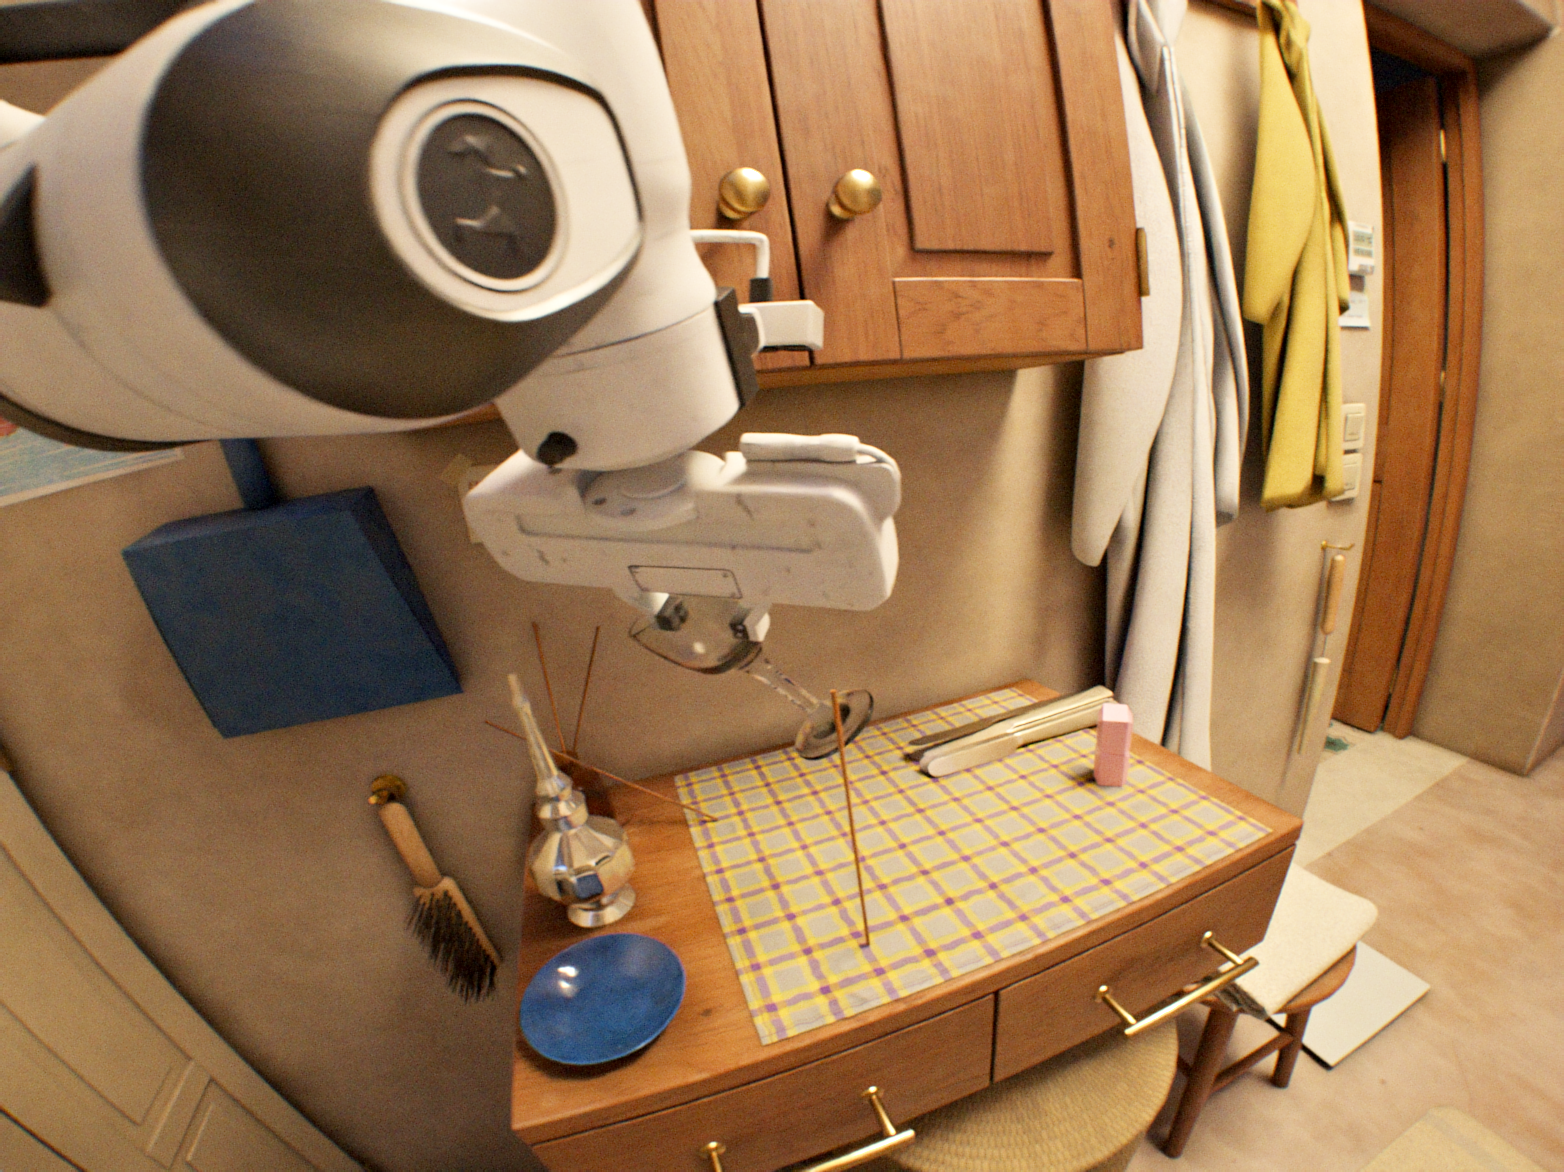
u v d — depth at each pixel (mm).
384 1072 638
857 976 363
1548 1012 752
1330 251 628
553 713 544
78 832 460
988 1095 470
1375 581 1586
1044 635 754
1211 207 568
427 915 534
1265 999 565
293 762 515
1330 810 1395
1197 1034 907
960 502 661
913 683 709
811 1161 794
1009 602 721
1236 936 459
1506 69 950
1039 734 608
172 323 77
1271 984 580
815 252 379
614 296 152
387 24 74
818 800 561
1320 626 936
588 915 429
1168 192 546
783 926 412
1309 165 585
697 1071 306
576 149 109
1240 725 960
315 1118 625
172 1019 493
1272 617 906
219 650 434
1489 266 1160
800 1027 329
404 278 87
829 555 247
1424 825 1267
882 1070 352
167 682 461
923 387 610
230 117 63
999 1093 470
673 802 537
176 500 429
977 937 382
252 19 63
